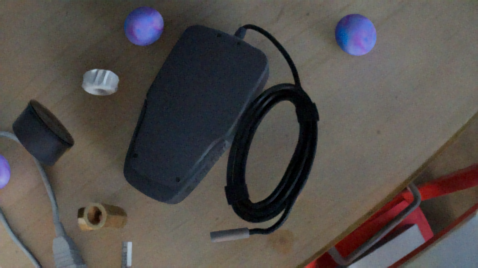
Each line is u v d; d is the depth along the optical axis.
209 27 0.356
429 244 0.370
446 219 1.259
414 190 0.465
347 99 0.327
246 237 0.285
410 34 0.334
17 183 0.342
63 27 0.376
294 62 0.339
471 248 0.339
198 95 0.311
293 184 0.288
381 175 0.310
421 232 1.060
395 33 0.336
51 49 0.372
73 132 0.347
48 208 0.333
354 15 0.309
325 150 0.319
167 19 0.363
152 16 0.329
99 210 0.298
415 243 0.962
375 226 1.082
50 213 0.332
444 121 0.313
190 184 0.301
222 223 0.315
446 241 0.345
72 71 0.362
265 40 0.347
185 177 0.298
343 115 0.324
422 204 1.284
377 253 0.970
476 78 0.318
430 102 0.318
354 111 0.324
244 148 0.298
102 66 0.359
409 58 0.329
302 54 0.340
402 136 0.315
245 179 0.321
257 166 0.323
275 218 0.312
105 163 0.337
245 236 0.284
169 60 0.321
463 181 0.695
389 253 0.965
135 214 0.324
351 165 0.314
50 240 0.326
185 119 0.308
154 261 0.313
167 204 0.323
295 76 0.308
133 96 0.348
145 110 0.314
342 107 0.326
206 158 0.300
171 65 0.319
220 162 0.326
